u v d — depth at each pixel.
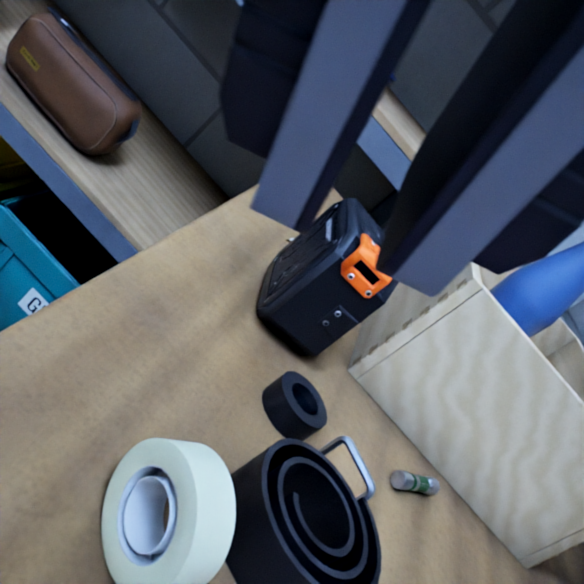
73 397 0.268
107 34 1.261
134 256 0.374
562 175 0.052
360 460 0.341
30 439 0.238
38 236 1.343
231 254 0.477
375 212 1.216
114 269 0.350
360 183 1.242
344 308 0.419
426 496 0.470
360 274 0.404
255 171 1.284
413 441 0.512
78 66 0.902
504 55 0.053
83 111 0.912
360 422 0.464
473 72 0.064
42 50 0.902
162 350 0.336
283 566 0.261
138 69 1.270
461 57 1.125
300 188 0.058
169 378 0.325
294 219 0.061
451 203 0.053
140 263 0.373
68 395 0.266
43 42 0.900
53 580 0.210
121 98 0.913
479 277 0.474
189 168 1.247
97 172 0.964
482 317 0.464
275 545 0.262
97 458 0.257
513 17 0.057
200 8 1.202
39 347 0.271
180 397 0.322
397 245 0.060
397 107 1.019
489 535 0.515
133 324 0.331
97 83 0.902
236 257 0.480
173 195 1.115
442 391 0.491
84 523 0.233
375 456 0.448
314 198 0.058
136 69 1.271
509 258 0.061
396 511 0.421
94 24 1.260
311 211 0.060
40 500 0.225
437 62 1.137
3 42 0.995
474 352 0.475
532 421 0.482
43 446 0.241
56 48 0.901
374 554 0.312
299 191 0.058
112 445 0.267
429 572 0.403
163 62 1.253
